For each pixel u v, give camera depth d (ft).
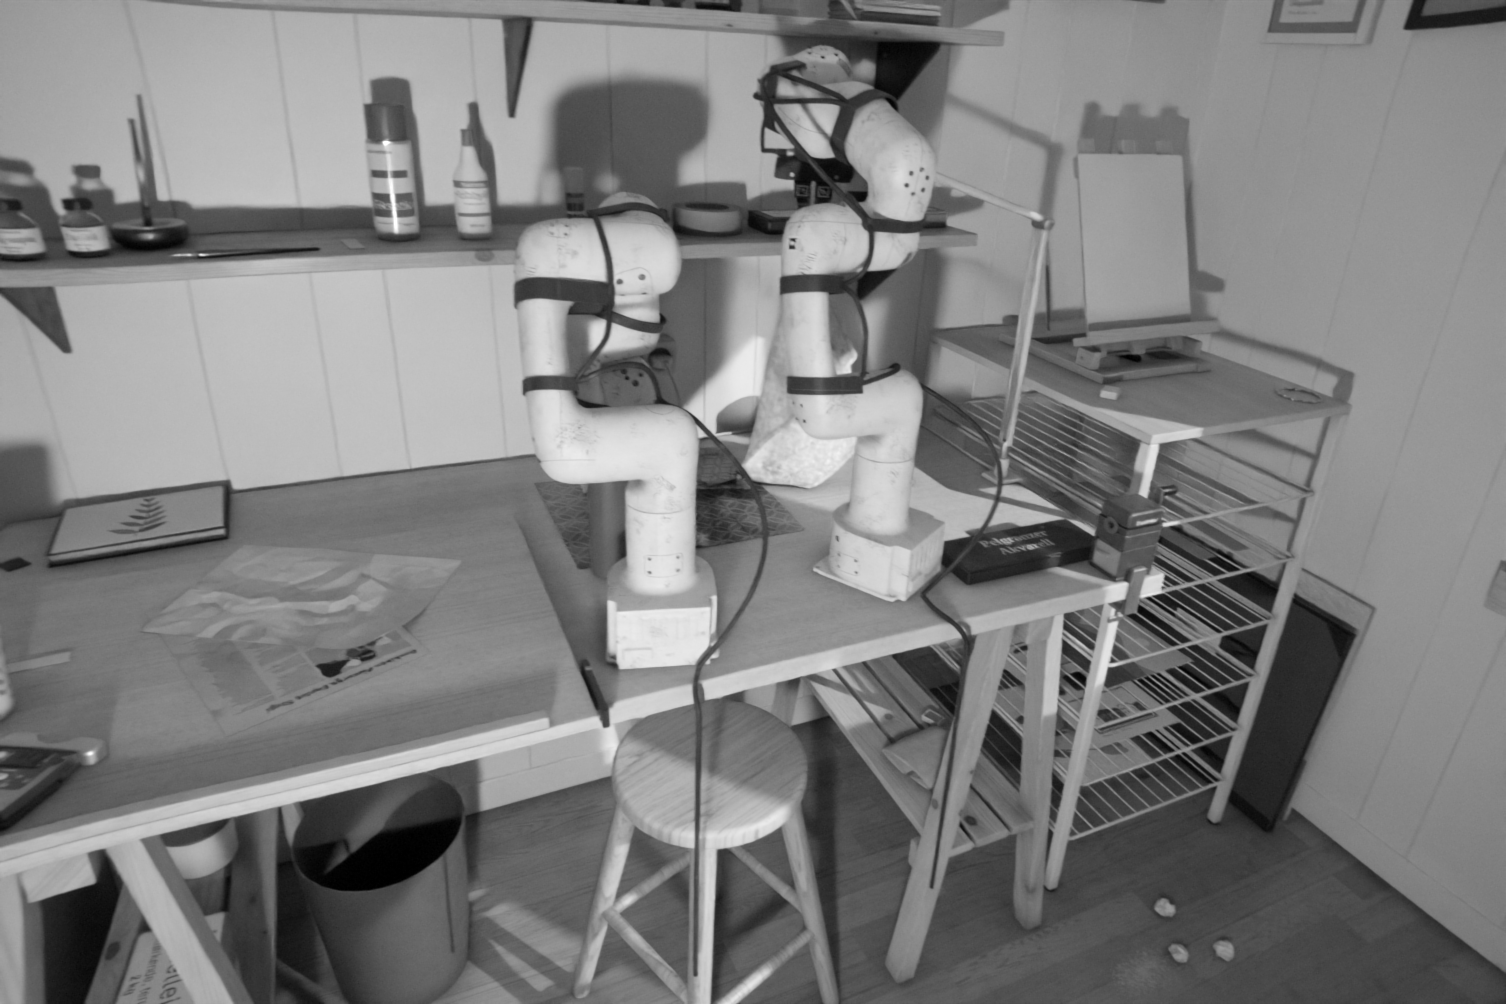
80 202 3.508
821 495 4.837
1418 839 5.560
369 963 4.455
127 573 3.720
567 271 3.101
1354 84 5.302
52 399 4.111
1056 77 5.658
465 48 4.267
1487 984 5.179
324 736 2.911
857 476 3.902
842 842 5.878
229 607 3.532
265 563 3.839
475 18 4.235
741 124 4.952
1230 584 6.285
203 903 4.194
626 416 3.167
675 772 4.144
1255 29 5.822
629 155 4.769
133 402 4.254
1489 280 4.809
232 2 3.290
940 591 3.997
